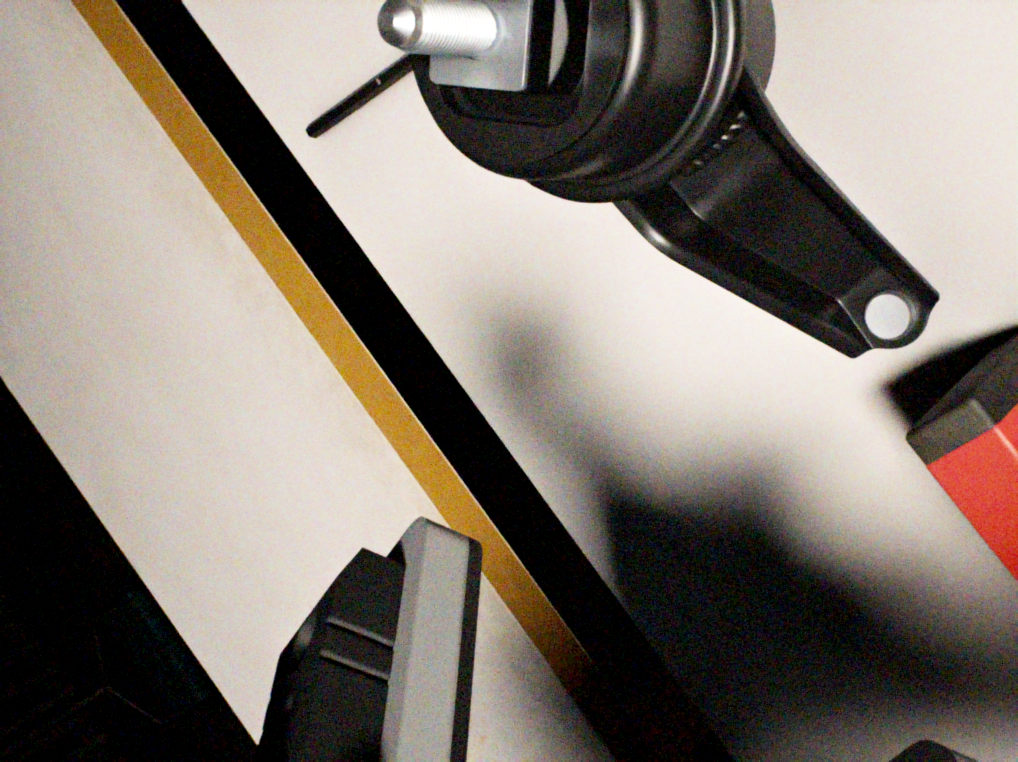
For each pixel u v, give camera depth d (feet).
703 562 1.374
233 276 1.737
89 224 1.935
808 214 0.984
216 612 2.219
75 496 8.504
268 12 1.459
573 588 5.439
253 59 1.513
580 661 1.671
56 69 1.810
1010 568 0.924
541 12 0.787
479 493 5.589
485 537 1.680
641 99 0.809
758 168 0.956
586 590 5.387
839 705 1.331
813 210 0.981
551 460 1.467
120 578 8.593
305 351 1.700
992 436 0.888
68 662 8.940
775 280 1.005
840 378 1.157
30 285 2.155
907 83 0.998
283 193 5.599
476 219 1.379
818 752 1.382
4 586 8.943
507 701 1.738
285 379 1.761
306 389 1.737
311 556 1.921
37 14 1.781
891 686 1.273
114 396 2.125
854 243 1.003
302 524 1.898
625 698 5.526
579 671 1.664
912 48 0.984
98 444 2.244
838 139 1.057
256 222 1.715
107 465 2.257
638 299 1.276
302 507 1.877
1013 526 0.908
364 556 0.409
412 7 0.722
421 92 0.877
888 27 0.989
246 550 2.049
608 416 1.375
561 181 0.948
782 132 0.878
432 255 1.451
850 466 1.191
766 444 1.247
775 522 1.282
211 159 1.722
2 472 9.183
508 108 0.871
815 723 1.366
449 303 1.467
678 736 2.613
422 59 0.871
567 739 1.683
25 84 1.884
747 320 1.198
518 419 1.474
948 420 0.906
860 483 1.192
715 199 0.979
